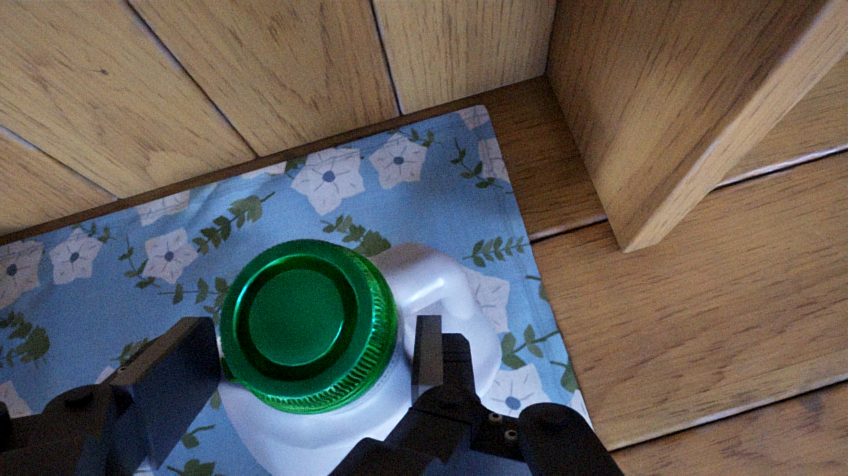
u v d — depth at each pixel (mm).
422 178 313
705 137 174
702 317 271
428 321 133
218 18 223
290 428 137
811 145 295
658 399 260
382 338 123
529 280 287
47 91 234
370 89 296
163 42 228
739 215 286
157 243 319
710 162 184
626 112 229
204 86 259
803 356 259
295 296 120
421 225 304
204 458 274
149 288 310
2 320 314
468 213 303
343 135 331
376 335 117
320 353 115
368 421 136
